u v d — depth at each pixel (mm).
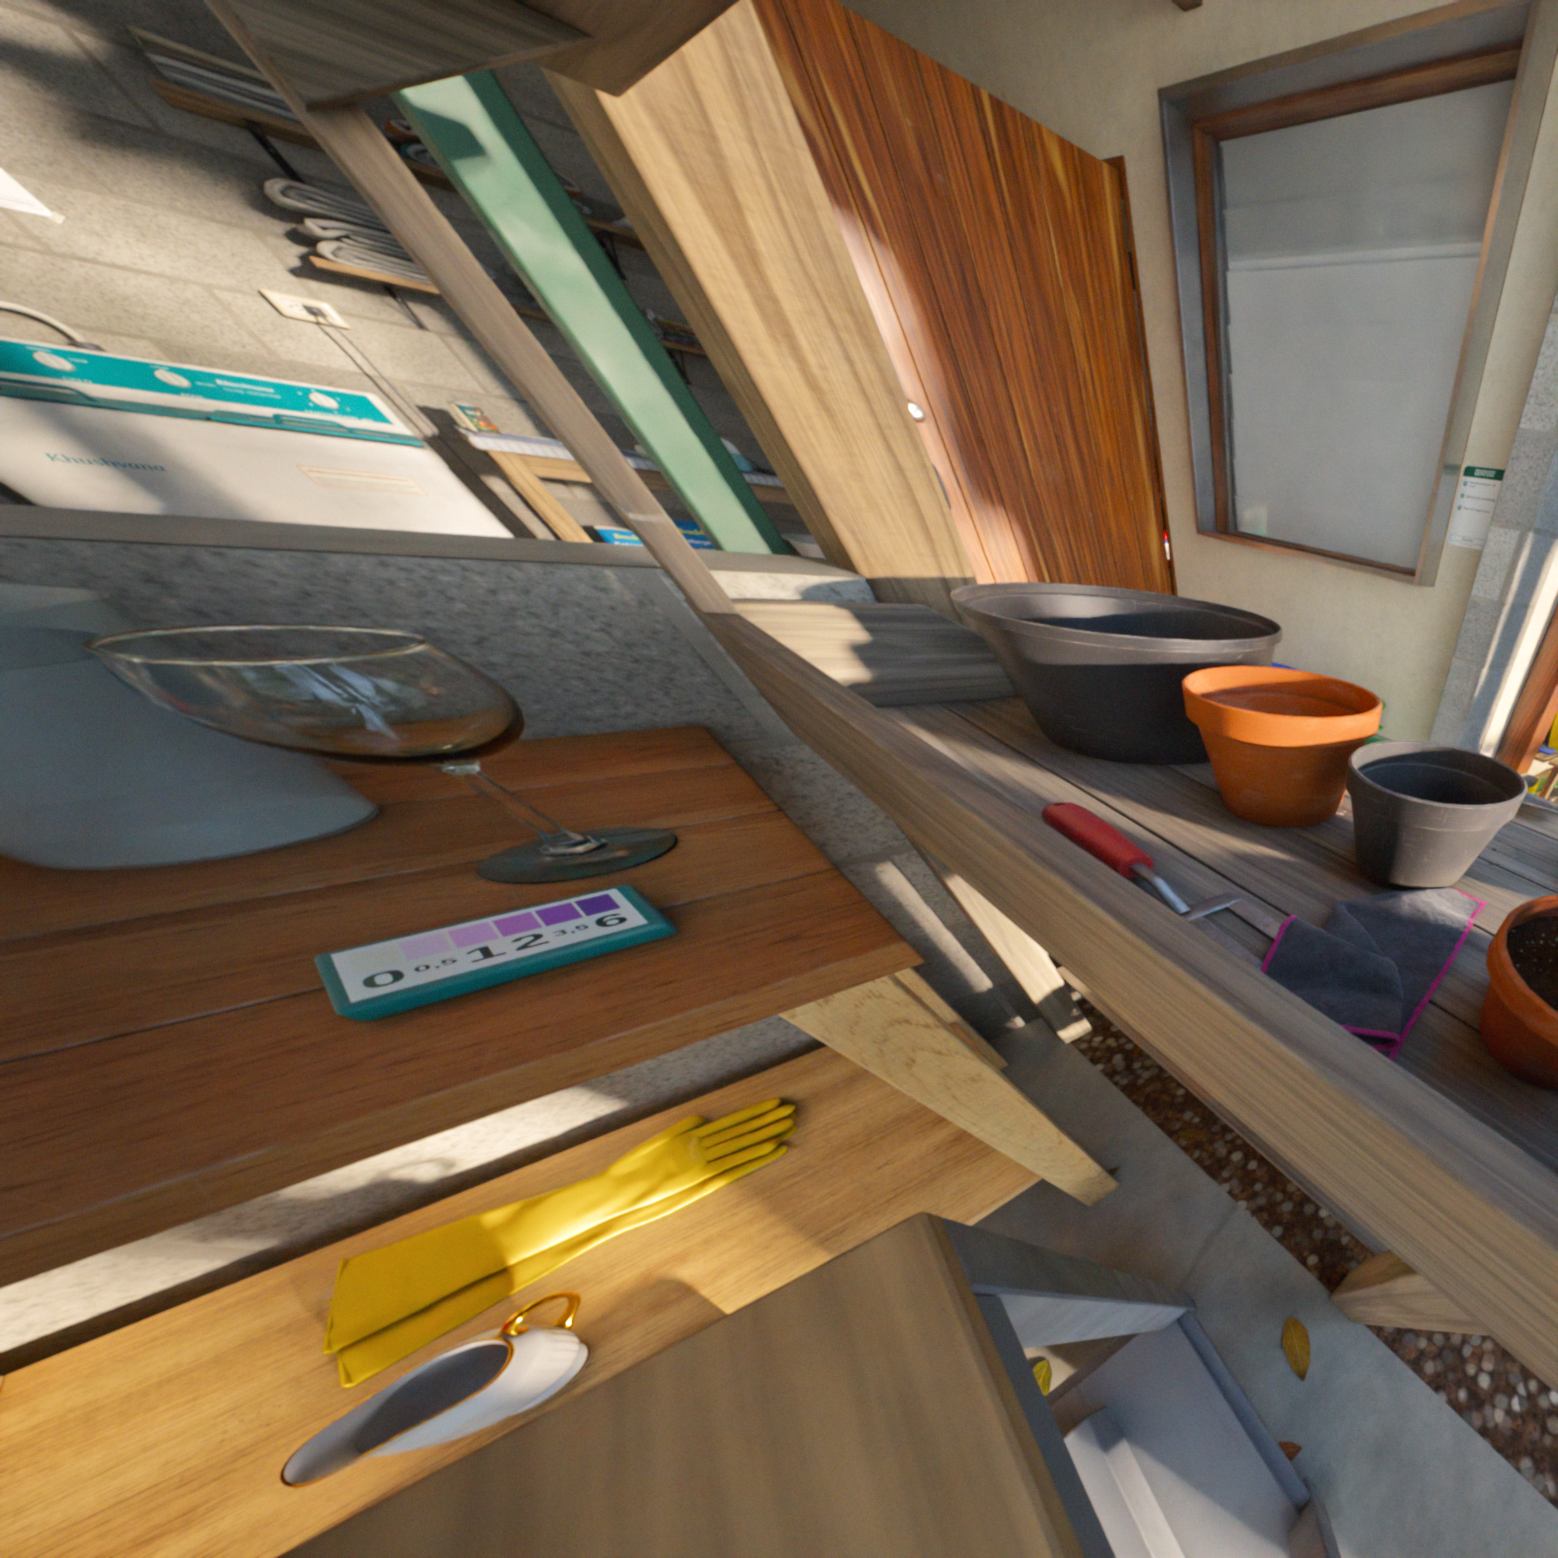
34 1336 434
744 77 330
